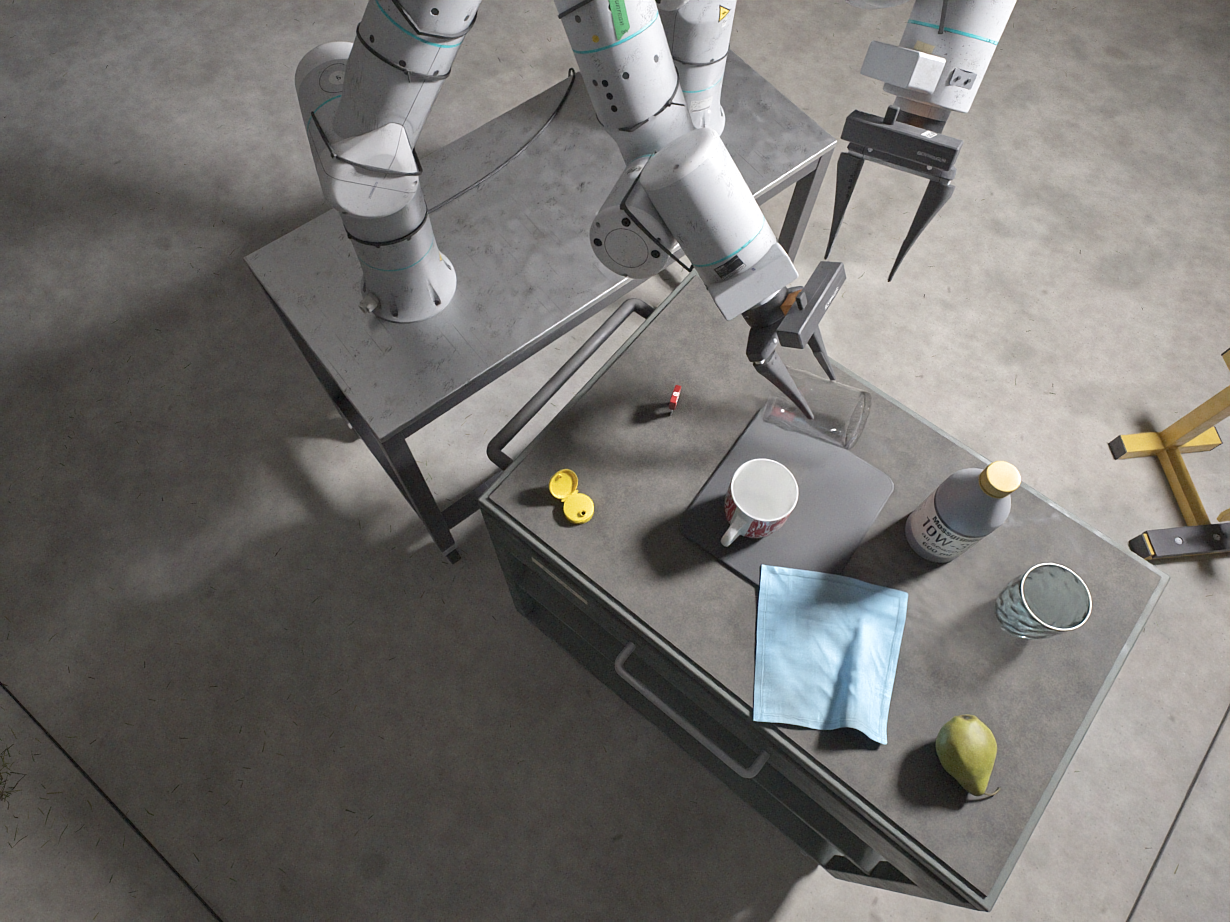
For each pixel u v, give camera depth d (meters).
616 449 1.161
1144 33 2.653
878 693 1.025
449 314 1.389
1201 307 2.230
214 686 1.797
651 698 1.101
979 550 1.107
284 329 2.170
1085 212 2.358
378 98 0.941
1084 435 2.070
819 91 2.540
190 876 1.650
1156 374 2.144
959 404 2.102
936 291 2.243
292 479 1.997
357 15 2.651
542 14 2.664
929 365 2.148
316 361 1.710
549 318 1.388
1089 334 2.192
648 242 0.961
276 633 1.846
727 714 1.063
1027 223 2.340
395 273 1.286
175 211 2.323
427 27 0.876
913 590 1.083
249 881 1.647
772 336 1.011
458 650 1.835
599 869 1.661
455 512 1.748
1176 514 1.987
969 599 1.080
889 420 1.185
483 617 1.865
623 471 1.148
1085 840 1.695
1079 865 1.676
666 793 1.720
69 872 1.651
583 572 1.088
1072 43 2.633
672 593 1.078
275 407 2.076
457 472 2.009
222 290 2.217
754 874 1.661
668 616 1.065
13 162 2.385
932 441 1.172
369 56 0.913
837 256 2.287
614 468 1.150
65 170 2.377
